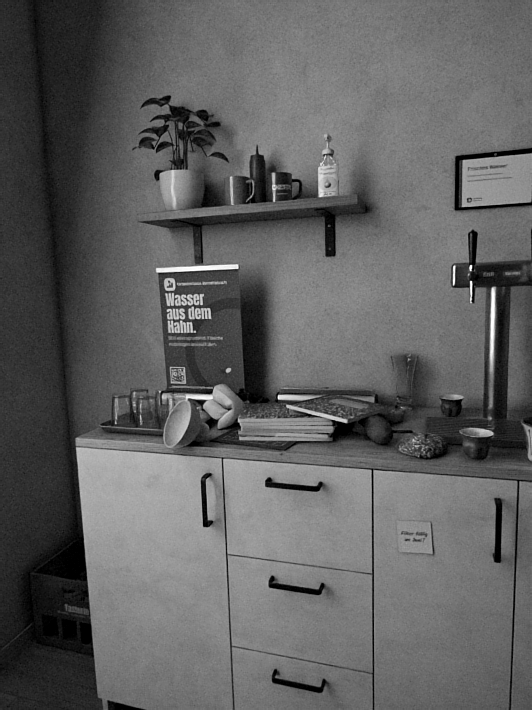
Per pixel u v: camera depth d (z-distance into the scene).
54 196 2.001
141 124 1.848
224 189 1.786
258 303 1.805
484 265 1.392
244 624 1.359
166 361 1.820
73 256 2.012
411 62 1.551
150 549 1.419
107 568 1.474
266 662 1.355
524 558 1.119
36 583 1.876
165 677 1.464
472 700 1.198
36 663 1.822
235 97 1.730
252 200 1.670
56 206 2.005
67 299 2.048
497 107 1.498
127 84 1.844
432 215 1.592
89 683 1.720
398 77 1.568
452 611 1.183
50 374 2.023
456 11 1.496
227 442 1.345
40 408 1.973
